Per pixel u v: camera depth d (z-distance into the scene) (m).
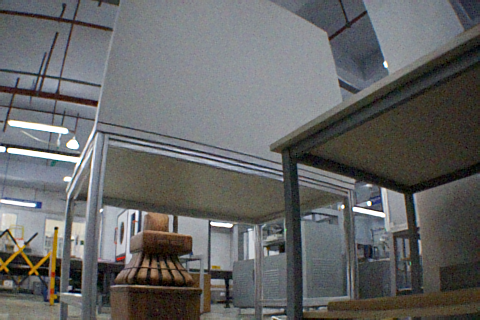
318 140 1.080
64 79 5.051
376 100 0.865
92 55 4.847
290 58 1.687
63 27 4.143
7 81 5.247
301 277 1.115
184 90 1.310
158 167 1.458
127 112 1.173
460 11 2.758
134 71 1.221
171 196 1.873
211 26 1.466
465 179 1.384
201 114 1.322
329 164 1.311
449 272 1.081
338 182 1.646
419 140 1.081
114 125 1.148
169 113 1.254
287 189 1.190
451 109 0.848
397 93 0.796
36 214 11.323
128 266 2.345
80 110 6.492
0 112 6.271
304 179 1.541
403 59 1.760
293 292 1.092
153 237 2.268
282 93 1.581
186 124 1.279
